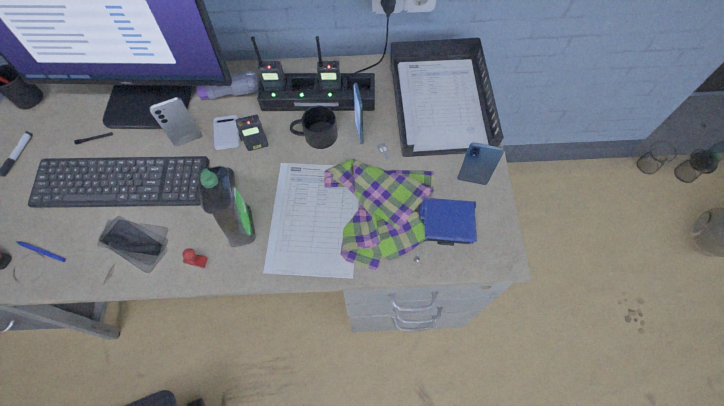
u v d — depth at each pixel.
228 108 1.252
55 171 1.146
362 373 1.644
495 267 1.039
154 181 1.130
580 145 1.908
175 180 1.130
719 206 1.906
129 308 1.765
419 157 1.171
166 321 1.740
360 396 1.611
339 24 1.263
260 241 1.078
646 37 1.356
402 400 1.603
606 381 1.617
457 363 1.653
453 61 1.300
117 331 1.700
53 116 1.251
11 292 1.035
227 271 1.047
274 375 1.647
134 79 1.134
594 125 1.775
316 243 1.071
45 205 1.118
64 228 1.103
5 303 1.028
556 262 1.813
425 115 1.219
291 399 1.611
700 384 1.607
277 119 1.232
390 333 1.704
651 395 1.594
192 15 0.960
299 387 1.628
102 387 1.641
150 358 1.681
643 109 1.691
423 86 1.262
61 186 1.131
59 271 1.055
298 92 1.201
